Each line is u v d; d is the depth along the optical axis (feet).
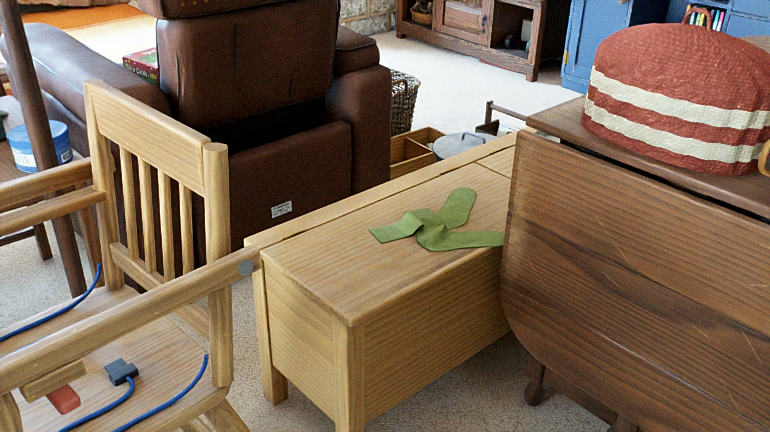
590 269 4.205
